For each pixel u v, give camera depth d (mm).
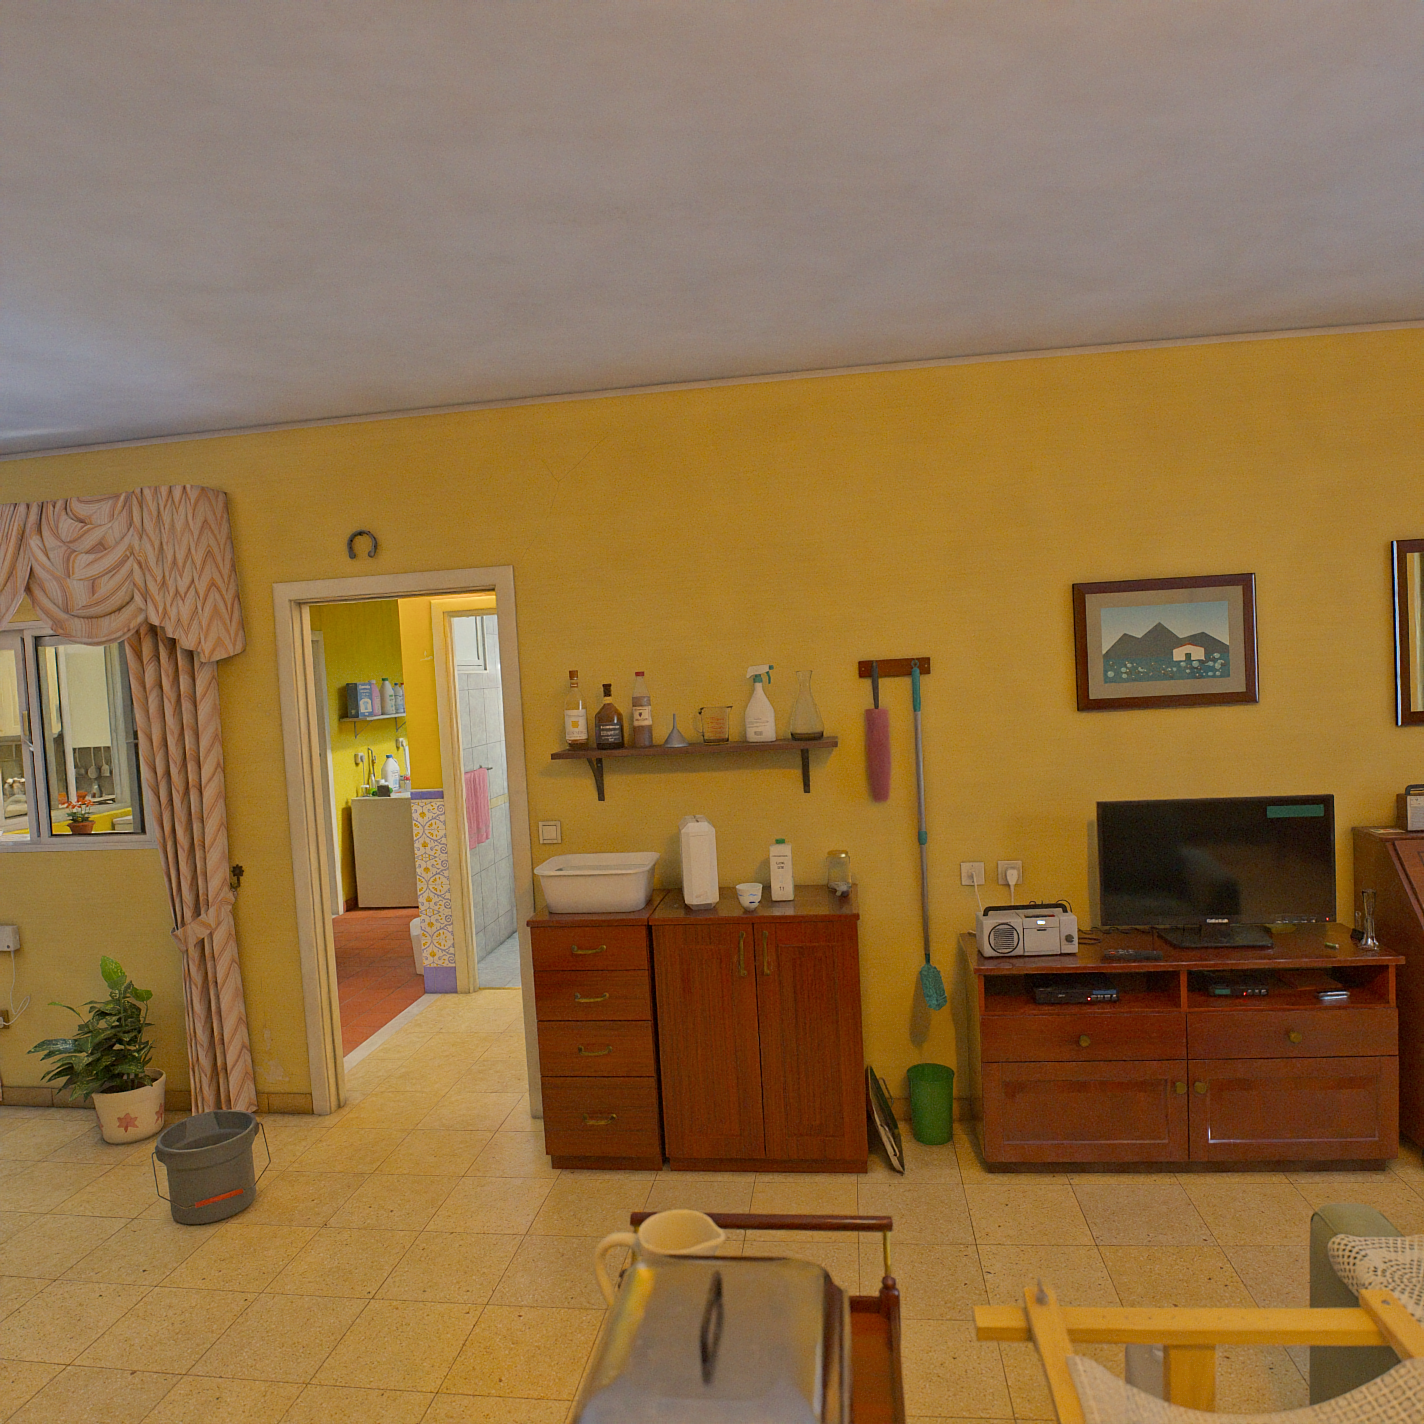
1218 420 3288
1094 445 3346
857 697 3496
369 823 7411
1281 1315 1259
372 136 1813
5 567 3624
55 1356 2439
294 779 3784
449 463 3652
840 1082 3137
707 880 3230
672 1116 3212
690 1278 1142
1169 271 2688
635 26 1545
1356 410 3228
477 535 3652
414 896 7392
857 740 3504
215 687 3751
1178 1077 2994
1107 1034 3016
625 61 1635
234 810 3839
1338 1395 1702
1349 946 3010
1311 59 1706
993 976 3422
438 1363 2374
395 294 2568
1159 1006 3033
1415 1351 1142
